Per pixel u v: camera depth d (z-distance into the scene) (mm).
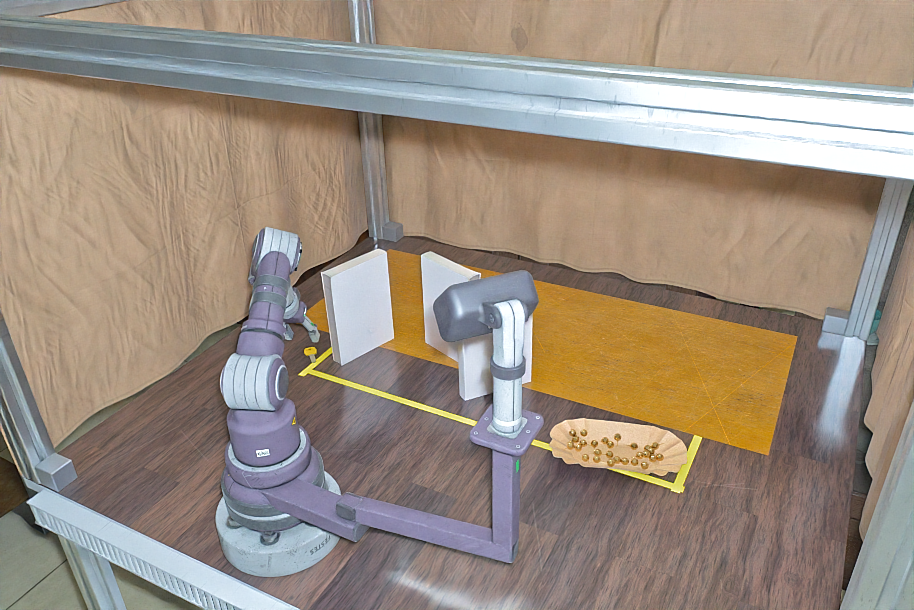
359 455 1182
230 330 3148
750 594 938
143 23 1207
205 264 1447
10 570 2076
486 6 1536
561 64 488
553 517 1058
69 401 1238
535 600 939
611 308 1552
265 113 1483
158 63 634
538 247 1733
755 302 1542
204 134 1359
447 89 517
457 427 1235
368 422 1253
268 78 582
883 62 1254
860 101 396
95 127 1153
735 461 1147
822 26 1269
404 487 1118
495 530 823
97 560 1267
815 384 1310
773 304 1536
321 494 934
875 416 1186
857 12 1243
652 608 924
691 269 1594
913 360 921
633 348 1421
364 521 888
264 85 580
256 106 1460
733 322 1494
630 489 1102
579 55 1492
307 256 1732
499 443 735
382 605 939
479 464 1157
